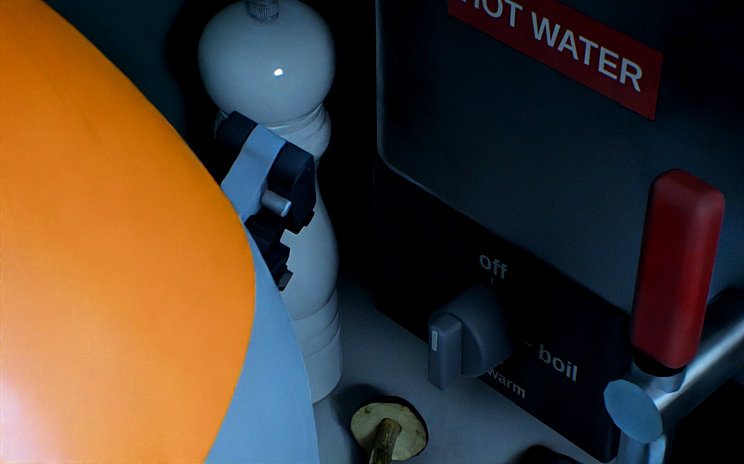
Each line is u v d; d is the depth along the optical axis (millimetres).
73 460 165
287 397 204
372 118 806
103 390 168
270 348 201
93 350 167
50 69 177
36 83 173
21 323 160
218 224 198
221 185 410
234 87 609
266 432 195
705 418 651
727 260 478
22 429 160
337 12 744
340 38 755
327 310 709
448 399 740
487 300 577
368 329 775
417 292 622
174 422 177
